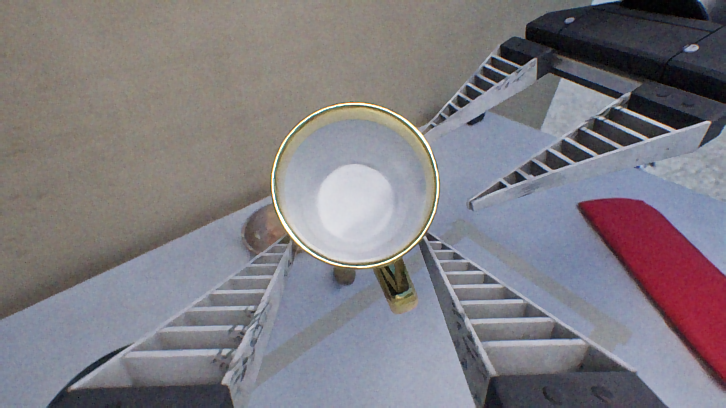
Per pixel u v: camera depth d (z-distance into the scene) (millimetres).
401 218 224
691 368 473
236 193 776
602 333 514
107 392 74
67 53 464
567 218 712
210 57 585
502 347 88
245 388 88
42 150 504
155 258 646
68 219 577
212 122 649
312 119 150
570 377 78
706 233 671
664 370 471
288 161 160
